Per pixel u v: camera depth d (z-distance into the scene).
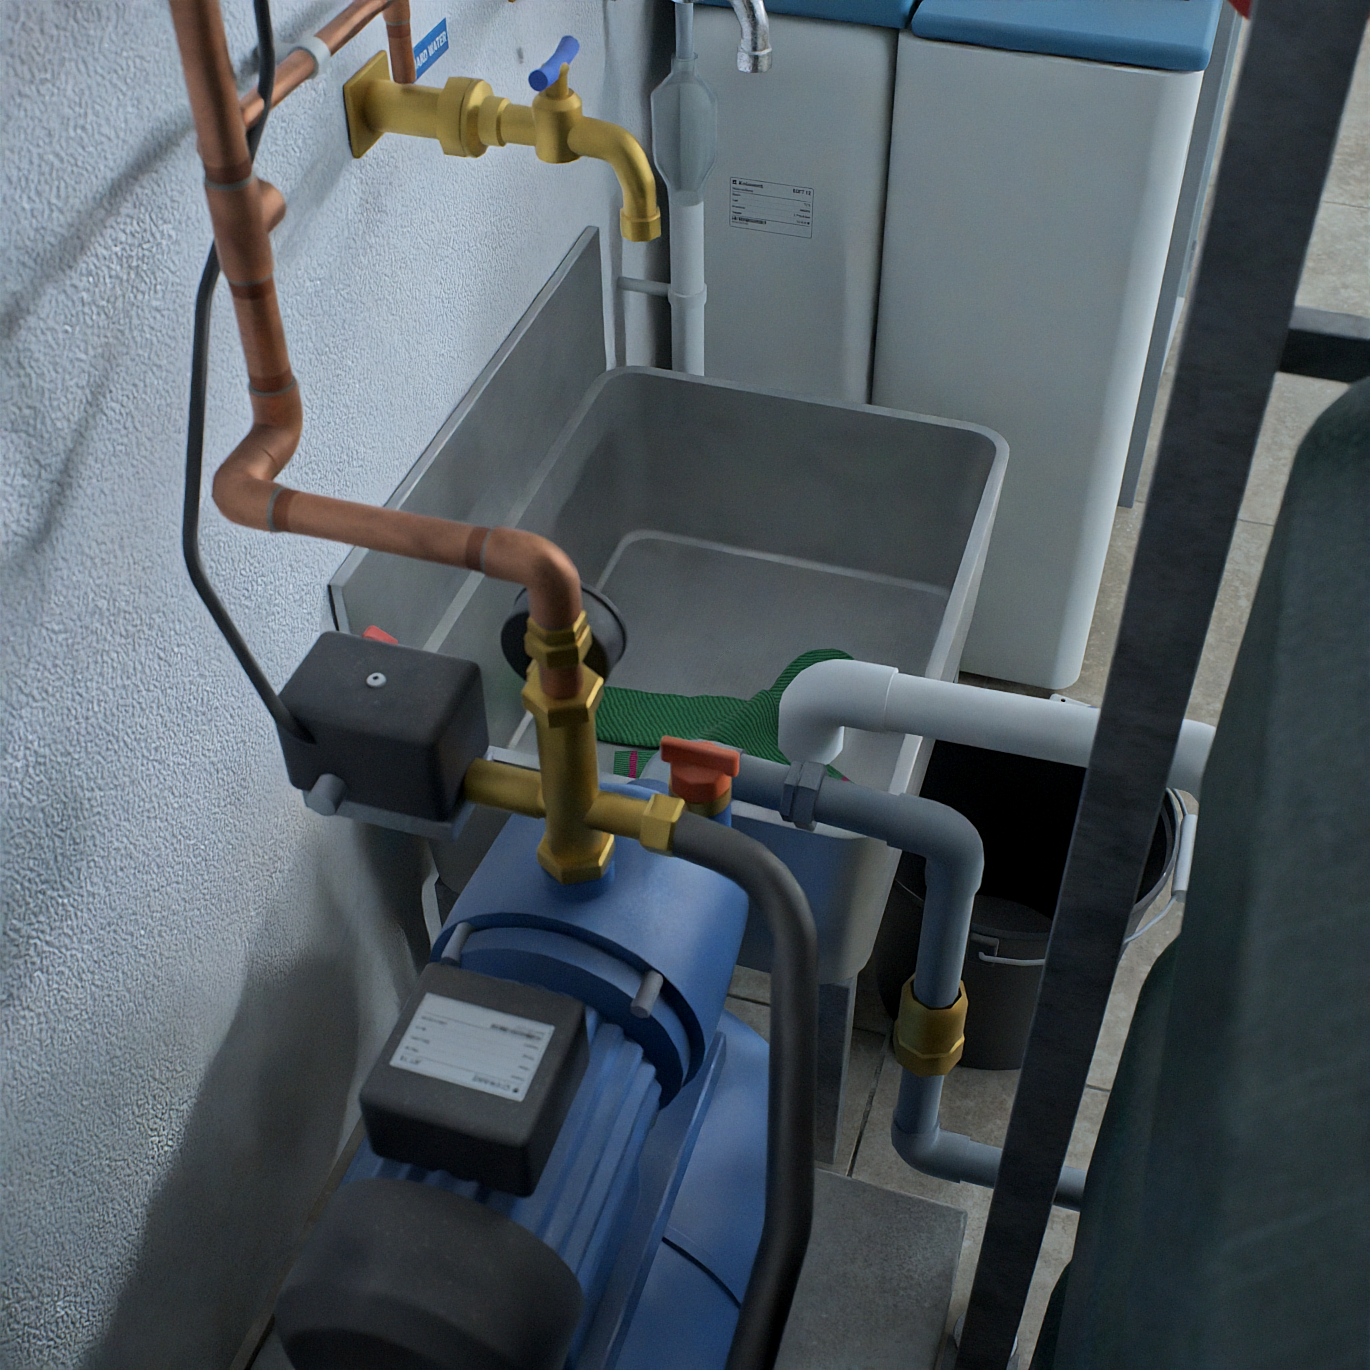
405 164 1.161
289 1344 0.844
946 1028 1.216
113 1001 1.016
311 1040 1.315
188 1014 1.111
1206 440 0.722
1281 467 2.265
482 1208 0.842
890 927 1.501
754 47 1.249
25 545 0.844
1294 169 0.634
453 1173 0.852
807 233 1.645
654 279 1.766
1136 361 1.643
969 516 1.596
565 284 1.478
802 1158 0.879
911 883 1.696
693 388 1.607
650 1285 1.037
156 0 0.854
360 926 1.363
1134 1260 0.609
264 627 1.104
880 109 1.550
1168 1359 0.453
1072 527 1.780
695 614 1.639
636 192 1.060
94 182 0.837
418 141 1.173
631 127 1.597
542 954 0.941
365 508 0.831
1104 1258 0.797
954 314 1.655
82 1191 1.026
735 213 1.654
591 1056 0.925
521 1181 0.837
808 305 1.699
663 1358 1.020
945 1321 1.371
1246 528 2.171
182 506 0.978
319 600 1.173
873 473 1.604
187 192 0.916
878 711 1.139
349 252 1.110
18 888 0.898
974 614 1.899
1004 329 1.649
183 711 1.027
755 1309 0.880
